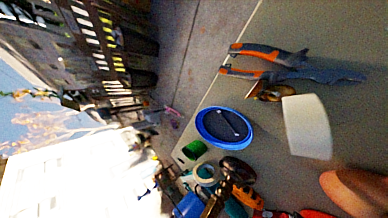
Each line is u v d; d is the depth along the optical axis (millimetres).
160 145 3858
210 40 830
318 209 186
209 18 767
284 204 234
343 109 121
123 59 1683
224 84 220
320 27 110
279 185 223
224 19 700
